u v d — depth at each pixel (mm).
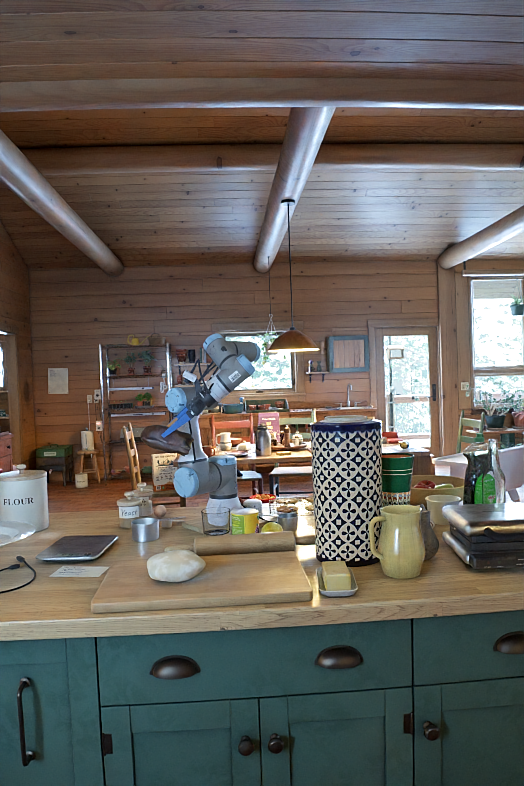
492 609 1216
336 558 1431
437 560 1452
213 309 8380
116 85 2022
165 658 1198
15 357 7603
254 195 7047
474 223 7783
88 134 6003
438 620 1235
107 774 1199
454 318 8553
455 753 1253
